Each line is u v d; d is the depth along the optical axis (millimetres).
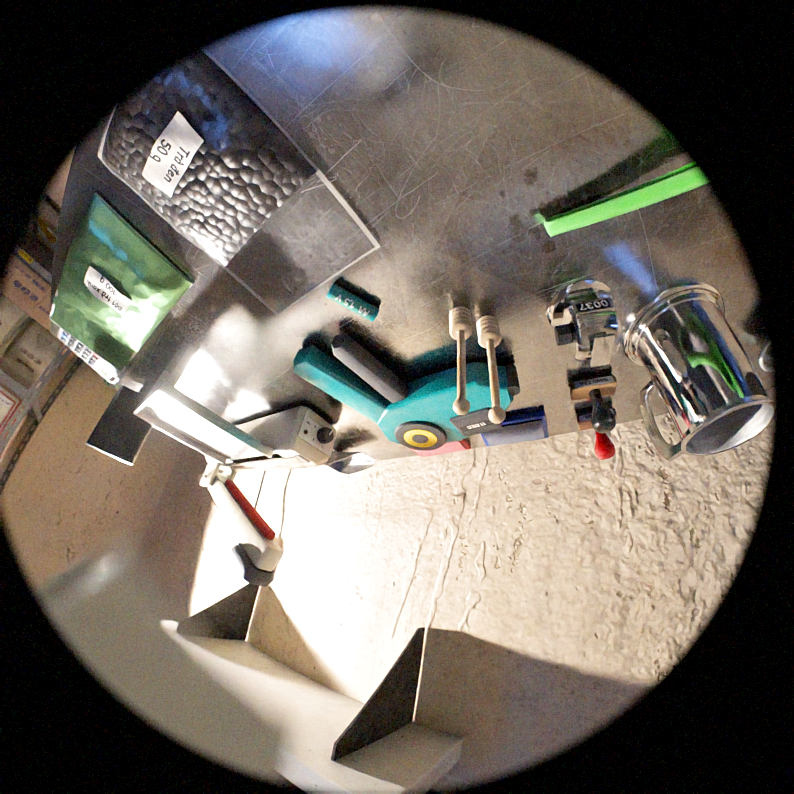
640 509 289
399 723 260
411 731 252
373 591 437
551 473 389
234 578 637
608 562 281
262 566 327
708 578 196
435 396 302
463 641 323
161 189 164
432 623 359
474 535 404
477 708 258
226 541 742
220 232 204
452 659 314
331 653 404
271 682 334
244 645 470
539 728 208
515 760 194
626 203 127
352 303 248
